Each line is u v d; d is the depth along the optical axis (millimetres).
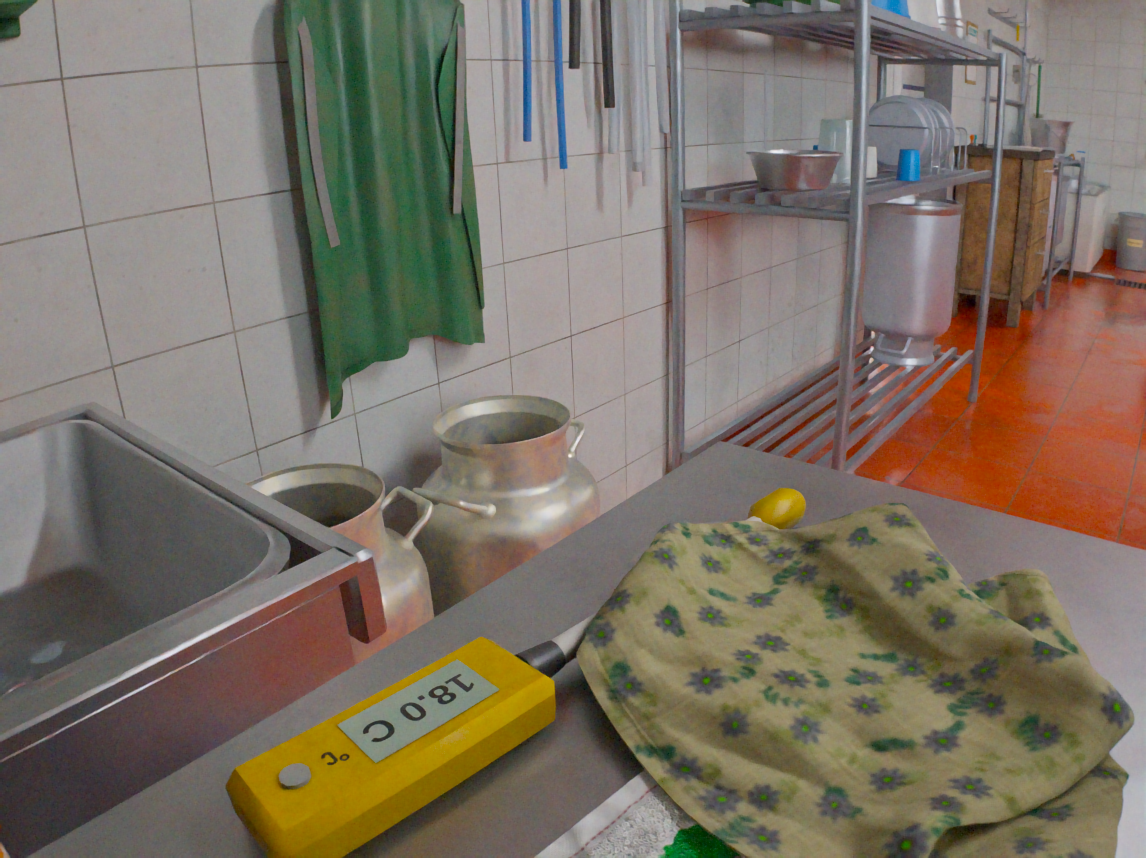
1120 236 5644
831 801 234
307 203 1171
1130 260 5610
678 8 1774
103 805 342
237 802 226
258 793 224
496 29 1454
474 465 1314
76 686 331
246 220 1168
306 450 1350
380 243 1302
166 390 1130
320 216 1187
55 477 667
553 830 237
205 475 547
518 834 236
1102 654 293
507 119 1533
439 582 1387
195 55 1036
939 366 2856
